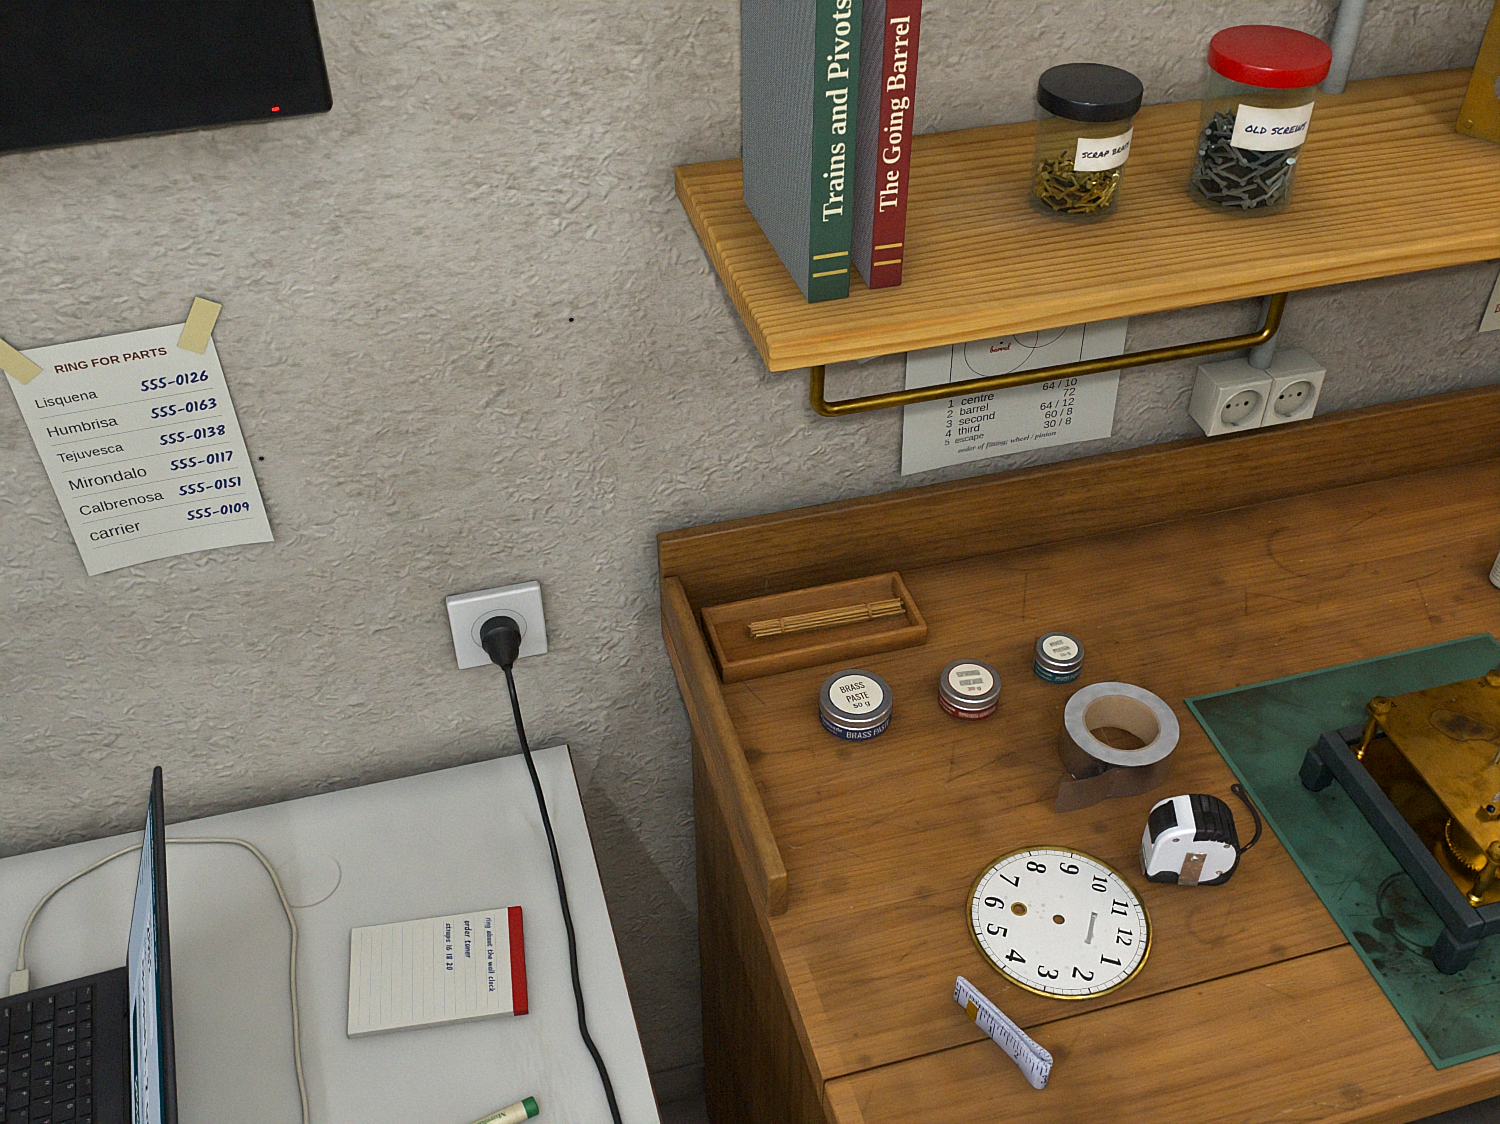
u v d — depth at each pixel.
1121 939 1.083
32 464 1.114
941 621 1.347
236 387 1.118
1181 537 1.434
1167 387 1.373
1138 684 1.283
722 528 1.310
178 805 1.380
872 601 1.361
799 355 0.916
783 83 0.903
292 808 1.391
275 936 1.282
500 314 1.139
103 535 1.165
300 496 1.196
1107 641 1.325
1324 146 1.110
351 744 1.389
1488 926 1.026
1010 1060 1.011
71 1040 1.183
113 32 0.830
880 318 0.928
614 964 1.258
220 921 1.294
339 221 1.055
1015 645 1.322
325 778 1.409
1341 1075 0.999
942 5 1.072
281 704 1.334
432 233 1.081
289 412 1.144
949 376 1.293
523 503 1.261
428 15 0.980
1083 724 1.197
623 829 1.575
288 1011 1.226
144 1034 1.049
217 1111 1.157
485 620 1.318
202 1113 1.156
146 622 1.236
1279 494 1.471
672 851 1.621
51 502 1.139
